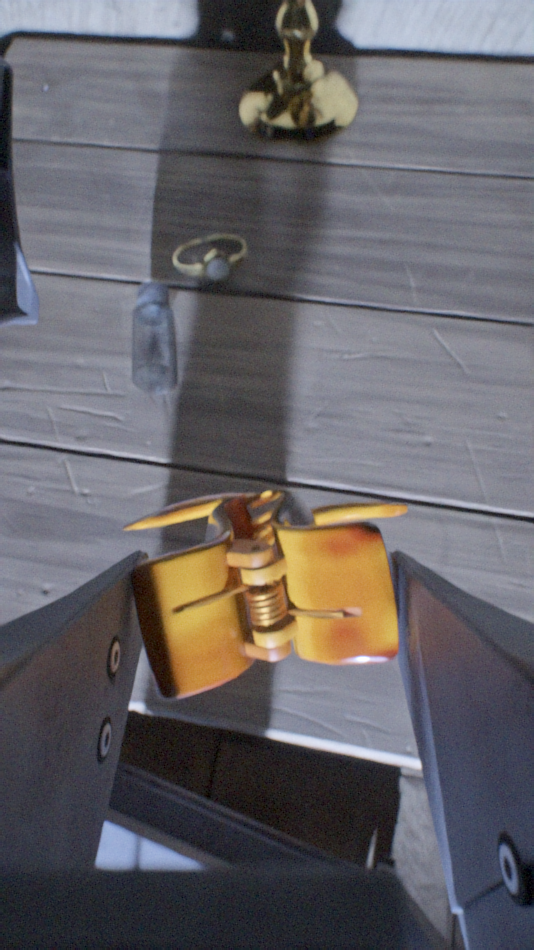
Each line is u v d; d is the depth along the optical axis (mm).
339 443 454
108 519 439
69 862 98
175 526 433
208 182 583
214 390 481
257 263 535
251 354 494
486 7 611
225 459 454
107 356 502
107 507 443
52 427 475
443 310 501
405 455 446
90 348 506
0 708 72
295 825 1098
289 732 371
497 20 620
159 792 937
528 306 497
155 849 817
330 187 570
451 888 107
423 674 119
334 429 459
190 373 489
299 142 595
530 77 621
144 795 936
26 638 87
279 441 458
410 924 682
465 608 101
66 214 576
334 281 521
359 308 512
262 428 463
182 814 922
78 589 112
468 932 103
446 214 547
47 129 632
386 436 454
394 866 1011
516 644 84
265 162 591
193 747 1163
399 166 578
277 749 1157
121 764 973
